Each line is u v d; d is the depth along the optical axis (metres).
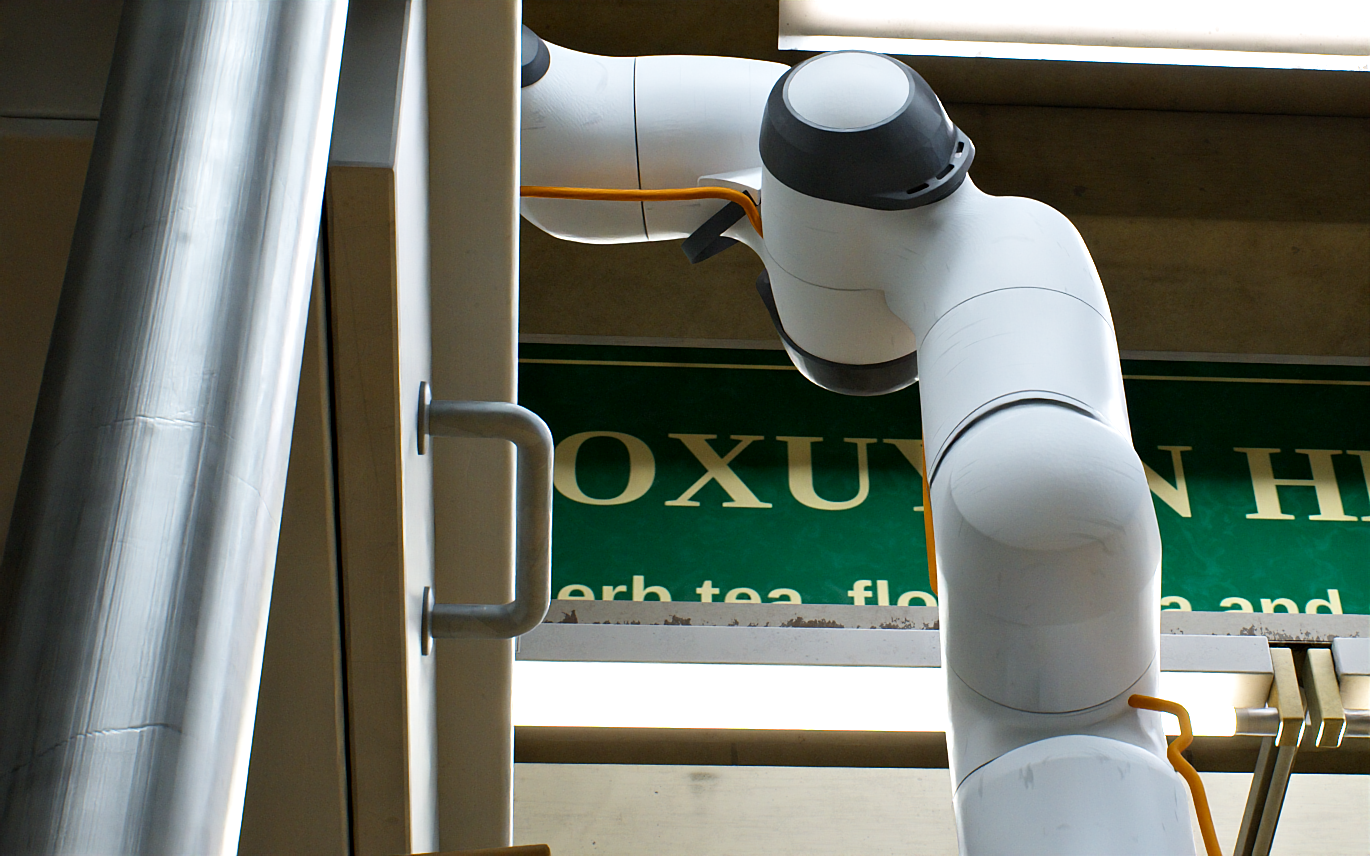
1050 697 1.509
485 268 0.959
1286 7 3.382
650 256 4.068
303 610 0.874
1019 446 1.475
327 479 0.840
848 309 1.761
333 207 0.782
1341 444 3.845
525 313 4.122
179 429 0.441
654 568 3.582
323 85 0.520
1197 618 3.083
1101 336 1.667
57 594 0.416
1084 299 1.678
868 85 1.713
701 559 3.600
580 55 1.827
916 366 1.811
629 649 2.969
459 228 0.947
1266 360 3.949
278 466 0.456
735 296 4.124
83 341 0.455
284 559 0.859
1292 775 3.490
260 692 0.896
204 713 0.410
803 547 3.629
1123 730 1.522
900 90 1.718
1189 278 4.152
